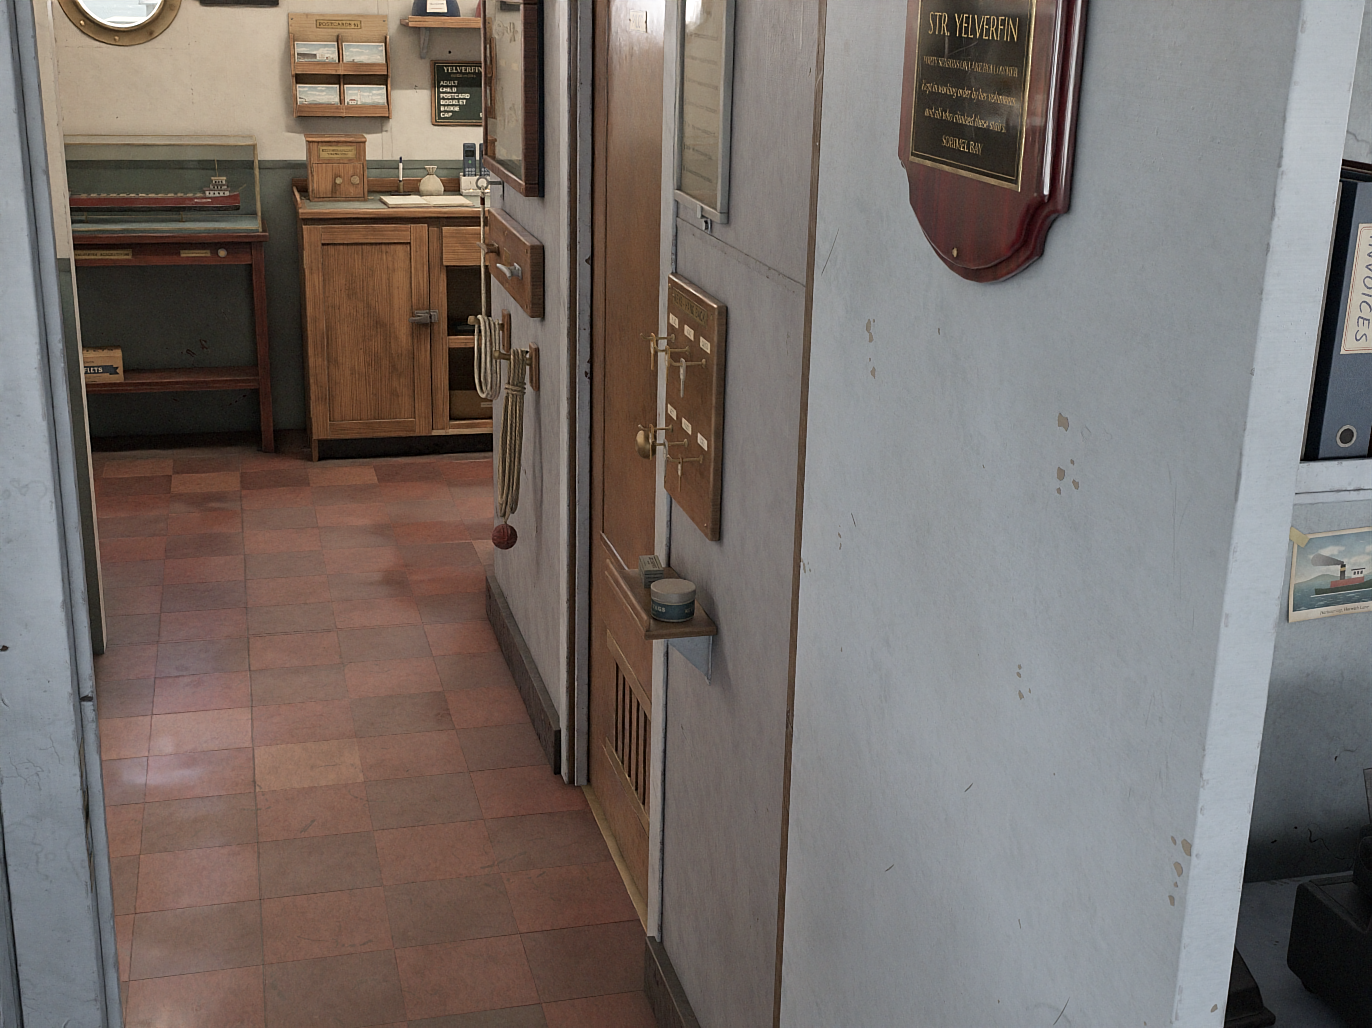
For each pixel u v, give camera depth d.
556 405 3.635
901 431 1.471
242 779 3.730
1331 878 1.711
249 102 6.160
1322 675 2.020
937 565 1.410
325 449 6.171
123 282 6.235
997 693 1.310
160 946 3.093
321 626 4.602
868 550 1.565
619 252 3.153
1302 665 2.008
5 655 1.608
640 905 3.258
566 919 3.209
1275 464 0.978
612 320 3.244
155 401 6.390
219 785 3.700
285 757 3.837
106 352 6.114
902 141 1.387
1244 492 0.979
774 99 2.083
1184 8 1.006
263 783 3.714
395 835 3.504
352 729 3.985
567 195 3.353
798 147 2.005
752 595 2.291
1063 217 1.165
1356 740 2.062
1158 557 1.068
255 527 5.397
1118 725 1.129
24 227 1.501
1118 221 1.093
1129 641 1.109
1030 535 1.240
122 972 3.012
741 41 2.201
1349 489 1.642
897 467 1.485
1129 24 1.068
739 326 2.281
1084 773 1.180
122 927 3.151
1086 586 1.162
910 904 1.513
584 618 3.616
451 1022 2.889
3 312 1.517
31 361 1.535
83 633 1.671
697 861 2.664
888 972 1.577
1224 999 1.089
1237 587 0.997
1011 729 1.290
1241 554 0.991
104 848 1.743
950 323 1.358
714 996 2.608
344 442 6.181
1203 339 1.005
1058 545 1.198
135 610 4.684
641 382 3.039
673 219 2.565
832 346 1.629
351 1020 2.889
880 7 1.465
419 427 6.168
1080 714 1.181
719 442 2.383
